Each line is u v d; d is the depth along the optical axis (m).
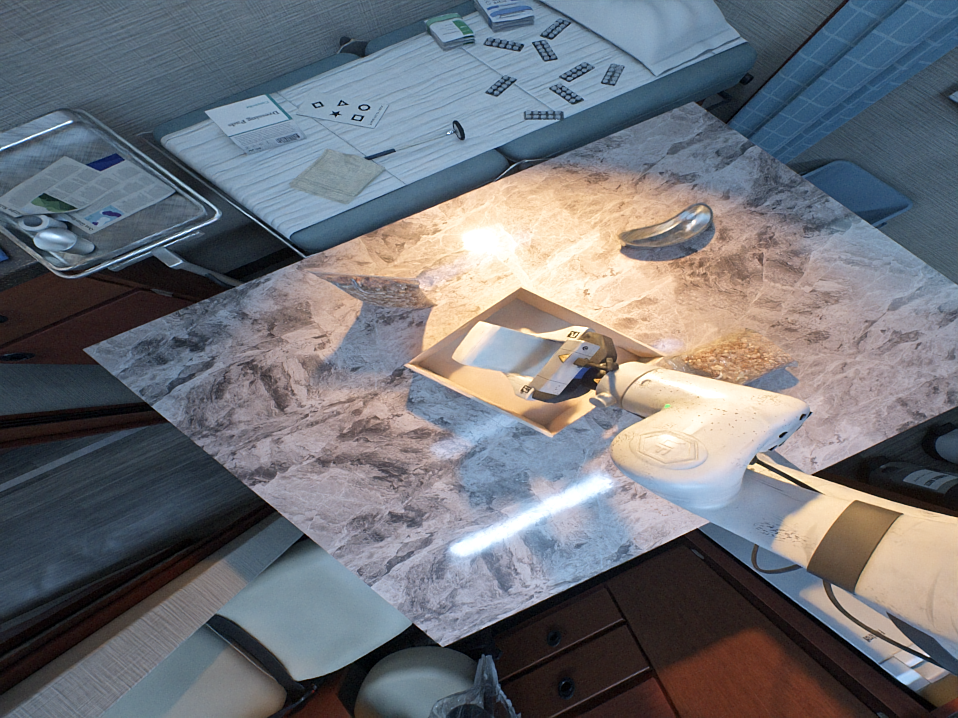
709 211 0.593
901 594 0.151
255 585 0.939
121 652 0.573
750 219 0.627
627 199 0.629
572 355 0.296
